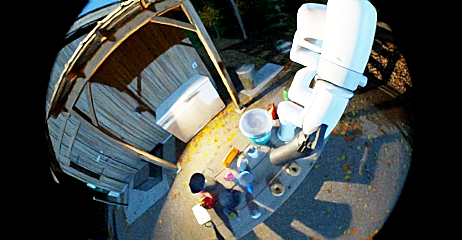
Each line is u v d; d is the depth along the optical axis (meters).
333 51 0.082
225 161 0.690
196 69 2.146
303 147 0.196
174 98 1.768
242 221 0.472
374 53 0.736
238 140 0.832
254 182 0.601
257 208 0.496
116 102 1.359
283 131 0.617
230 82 1.598
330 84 0.118
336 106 0.110
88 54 0.425
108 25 0.360
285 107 0.479
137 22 0.511
